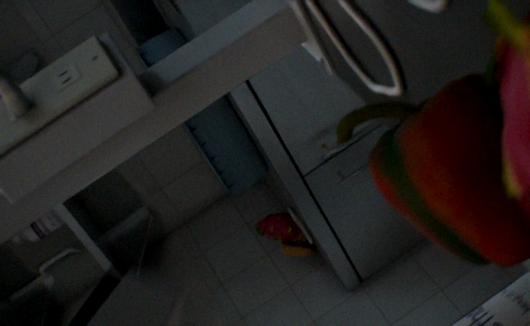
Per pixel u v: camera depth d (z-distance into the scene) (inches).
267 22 33.16
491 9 9.24
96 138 31.95
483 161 17.46
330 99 90.12
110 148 33.28
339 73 33.84
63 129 31.32
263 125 88.64
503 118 18.08
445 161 17.47
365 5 24.90
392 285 102.00
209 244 116.84
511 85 9.79
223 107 93.39
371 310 100.95
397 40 24.14
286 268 109.48
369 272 103.36
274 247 112.32
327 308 103.44
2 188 31.53
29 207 33.21
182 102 33.46
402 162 18.04
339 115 91.44
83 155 32.10
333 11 28.73
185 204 120.00
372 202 98.50
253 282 110.05
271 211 116.35
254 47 33.45
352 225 99.03
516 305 20.53
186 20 81.18
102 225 116.99
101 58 32.08
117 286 3.80
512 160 10.16
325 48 33.38
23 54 102.23
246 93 86.24
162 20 105.61
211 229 118.40
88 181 33.60
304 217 96.07
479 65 19.49
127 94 31.58
